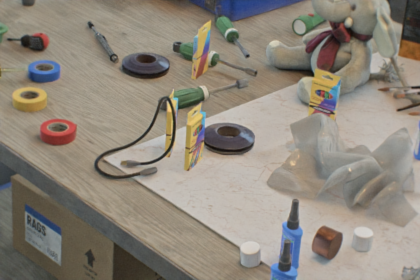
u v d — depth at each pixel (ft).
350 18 6.987
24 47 7.474
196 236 5.648
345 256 5.554
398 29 8.128
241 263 5.465
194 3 8.311
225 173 6.180
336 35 7.026
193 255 5.503
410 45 7.606
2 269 8.546
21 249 8.719
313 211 5.896
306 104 6.970
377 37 6.951
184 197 5.938
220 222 5.749
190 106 6.880
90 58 7.390
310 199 5.998
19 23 7.810
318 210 5.908
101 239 7.904
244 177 6.155
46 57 7.361
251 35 7.878
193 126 6.061
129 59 7.265
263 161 6.321
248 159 6.330
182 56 7.505
